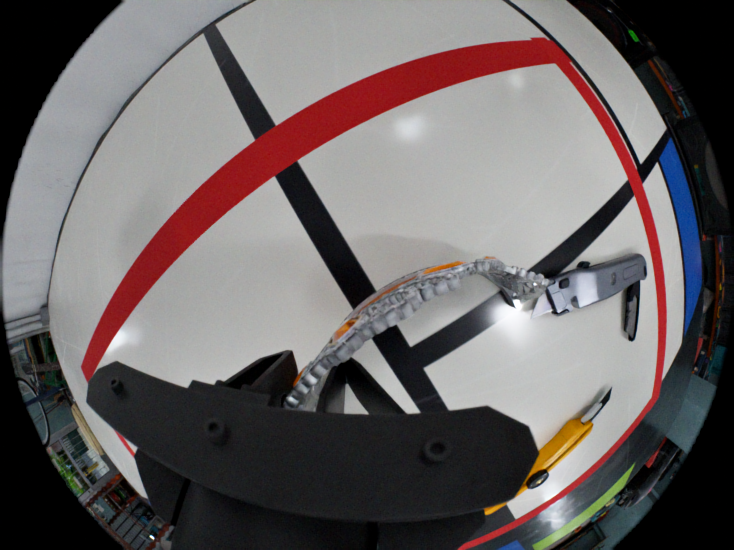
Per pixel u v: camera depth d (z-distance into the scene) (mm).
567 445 142
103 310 174
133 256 165
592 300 136
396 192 152
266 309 161
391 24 139
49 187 98
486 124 145
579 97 134
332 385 80
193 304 164
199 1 91
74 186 164
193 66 148
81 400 209
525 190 147
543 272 151
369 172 152
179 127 154
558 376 156
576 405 157
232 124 153
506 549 184
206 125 153
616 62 112
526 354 156
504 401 159
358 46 143
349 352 68
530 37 130
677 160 116
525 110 141
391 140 149
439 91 144
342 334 76
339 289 158
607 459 162
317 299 159
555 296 140
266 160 154
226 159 155
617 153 136
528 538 181
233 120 152
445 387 160
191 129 154
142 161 158
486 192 149
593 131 137
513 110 142
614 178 139
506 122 144
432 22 137
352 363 98
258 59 147
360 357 161
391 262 155
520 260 151
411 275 147
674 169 121
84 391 201
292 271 159
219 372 168
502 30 132
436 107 146
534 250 150
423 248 154
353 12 139
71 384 210
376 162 151
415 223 153
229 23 142
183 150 156
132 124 156
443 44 139
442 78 143
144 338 171
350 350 69
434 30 138
